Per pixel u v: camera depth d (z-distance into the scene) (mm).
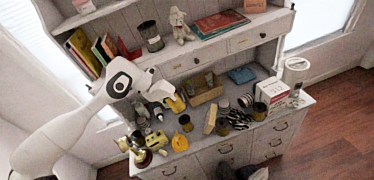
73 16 783
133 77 623
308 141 1562
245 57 1277
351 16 1428
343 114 1643
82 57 748
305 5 1257
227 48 822
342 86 1873
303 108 920
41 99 1187
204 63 853
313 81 1974
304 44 1527
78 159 1798
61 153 450
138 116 1245
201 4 922
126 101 1200
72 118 491
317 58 1715
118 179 1847
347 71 2000
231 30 798
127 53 900
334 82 1944
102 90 601
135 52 931
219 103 1010
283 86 831
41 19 628
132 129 1056
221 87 1092
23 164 389
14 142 1226
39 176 414
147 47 865
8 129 1220
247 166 1041
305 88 2006
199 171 1183
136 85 640
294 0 1206
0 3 786
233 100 1096
